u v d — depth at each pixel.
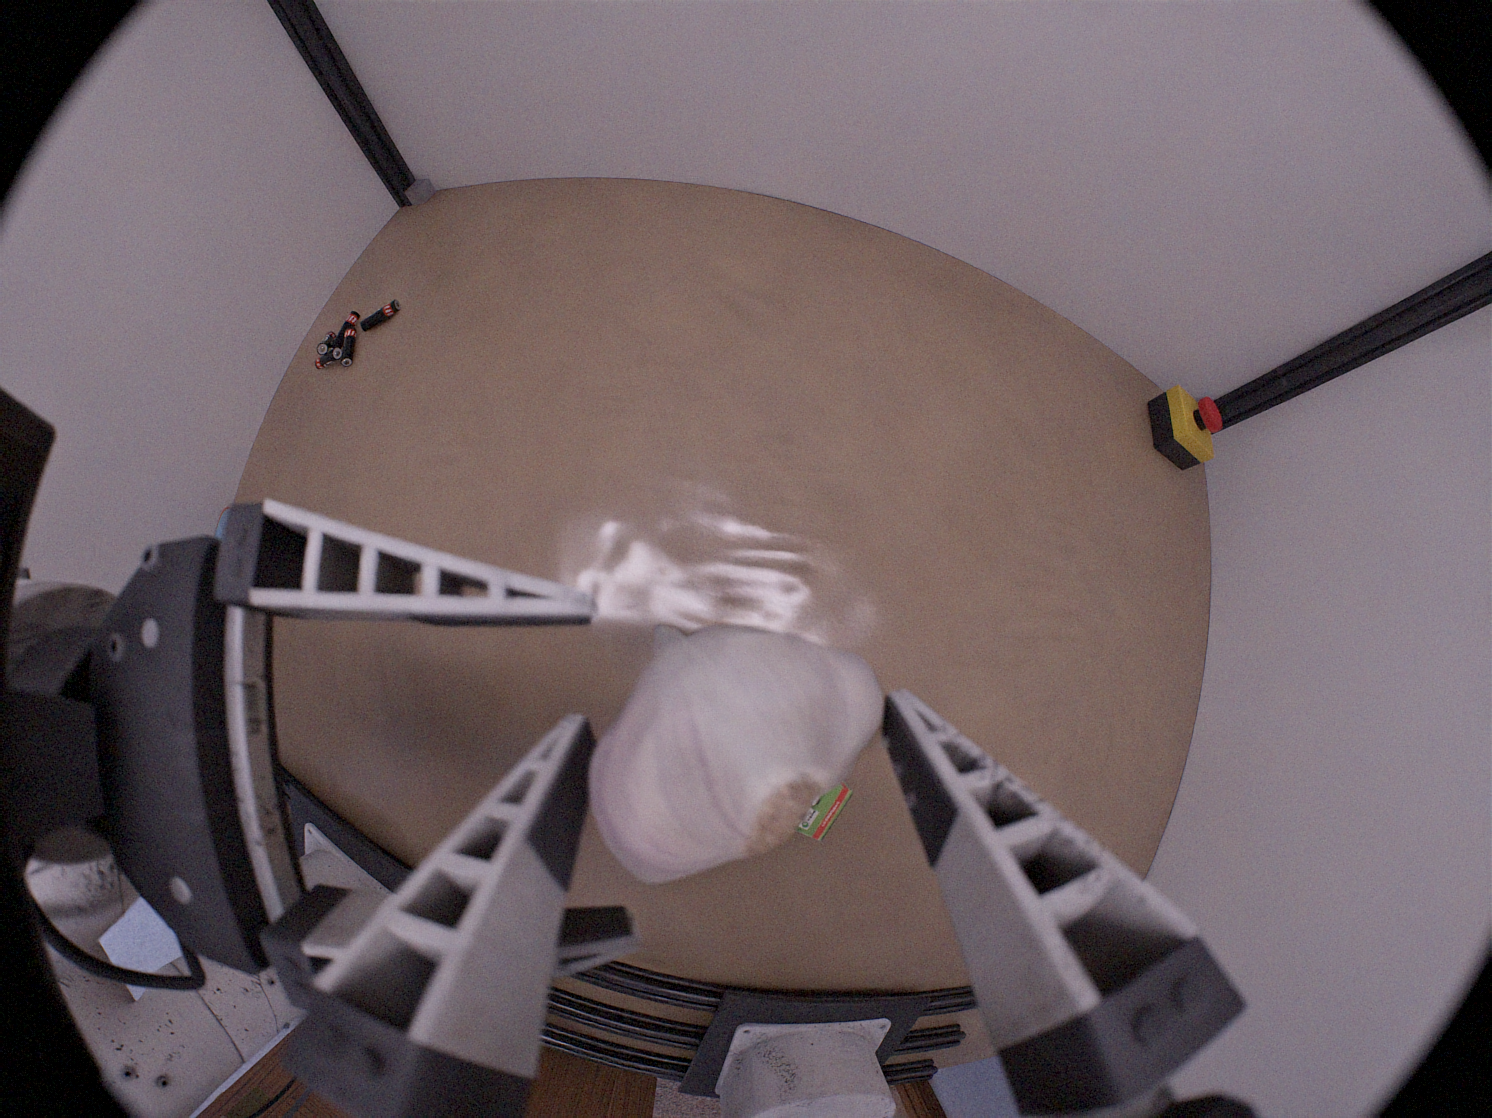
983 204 0.256
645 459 0.276
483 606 0.065
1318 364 0.134
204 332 0.133
